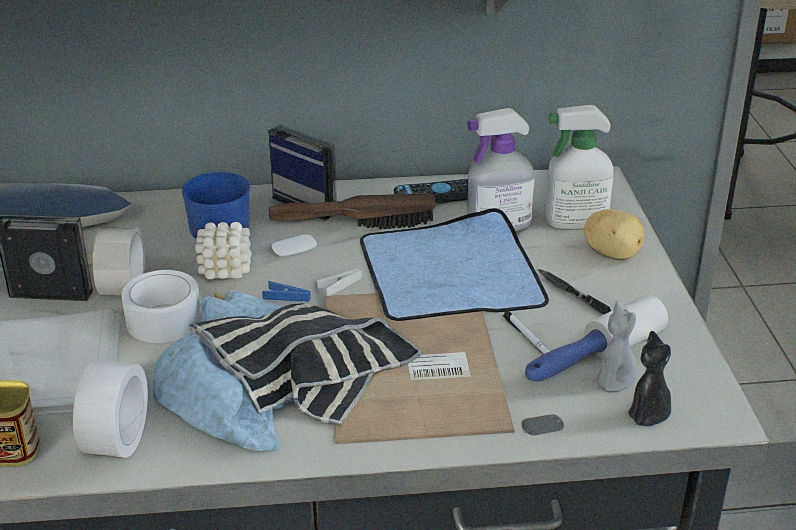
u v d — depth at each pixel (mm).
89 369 1306
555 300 1604
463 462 1336
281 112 1820
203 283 1639
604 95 1864
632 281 1643
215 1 1711
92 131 1803
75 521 1354
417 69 1805
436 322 1554
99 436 1284
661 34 1816
